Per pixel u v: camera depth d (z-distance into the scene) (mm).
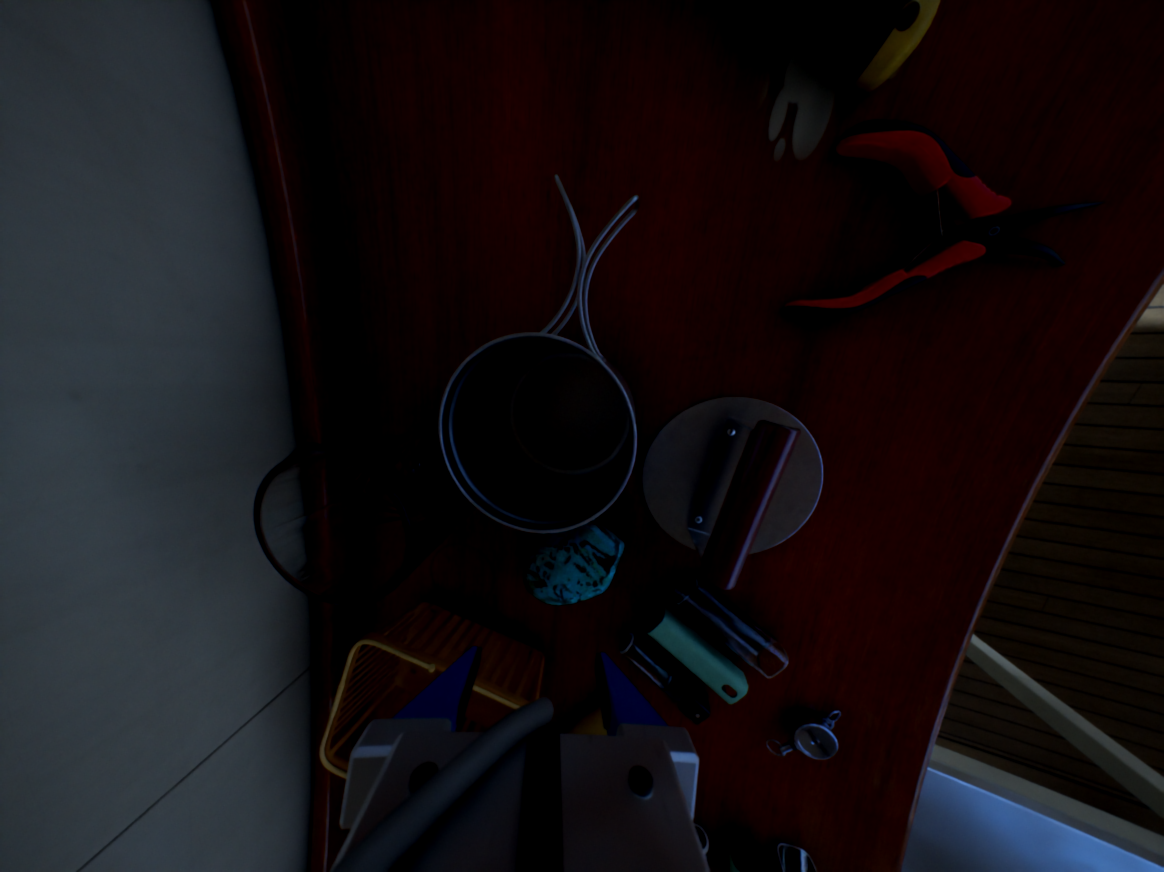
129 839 289
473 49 273
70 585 232
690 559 333
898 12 217
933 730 332
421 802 80
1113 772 590
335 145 303
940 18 235
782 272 270
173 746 296
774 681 347
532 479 309
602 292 293
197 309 261
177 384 256
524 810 86
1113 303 251
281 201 286
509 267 301
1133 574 1096
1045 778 1258
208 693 308
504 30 268
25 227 206
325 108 298
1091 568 1106
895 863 366
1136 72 232
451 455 238
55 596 228
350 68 290
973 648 756
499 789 92
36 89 209
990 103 239
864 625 320
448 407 230
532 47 267
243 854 374
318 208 309
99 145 224
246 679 334
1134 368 995
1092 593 1120
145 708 275
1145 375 996
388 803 88
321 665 389
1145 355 988
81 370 222
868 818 361
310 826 447
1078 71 233
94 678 250
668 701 372
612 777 98
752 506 240
